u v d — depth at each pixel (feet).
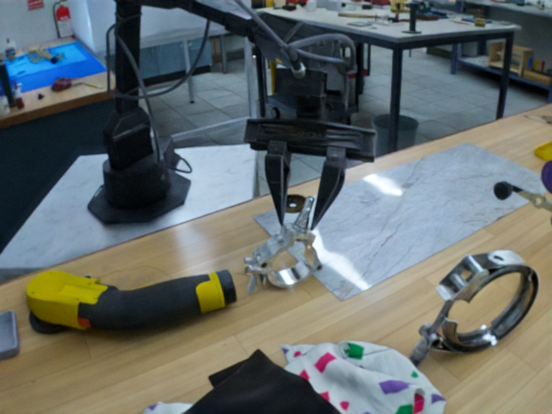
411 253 1.852
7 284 1.789
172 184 3.000
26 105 4.293
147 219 2.648
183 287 1.514
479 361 1.341
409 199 2.230
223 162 3.322
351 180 2.441
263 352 1.420
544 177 1.583
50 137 4.390
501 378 1.271
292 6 9.316
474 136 2.914
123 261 1.912
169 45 14.082
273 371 1.325
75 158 4.634
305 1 9.416
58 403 1.270
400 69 6.565
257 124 1.697
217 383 1.340
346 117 9.978
